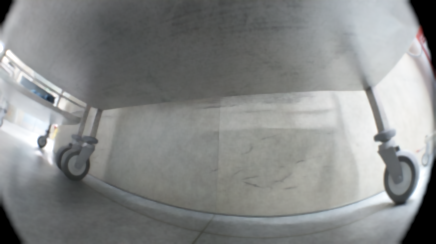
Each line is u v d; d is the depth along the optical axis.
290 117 0.299
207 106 0.372
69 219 0.092
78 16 0.094
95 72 0.198
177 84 0.239
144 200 0.296
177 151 0.344
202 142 0.336
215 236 0.159
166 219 0.205
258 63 0.177
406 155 0.066
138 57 0.174
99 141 0.451
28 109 0.302
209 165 0.309
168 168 0.332
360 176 0.188
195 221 0.213
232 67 0.190
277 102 0.322
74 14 0.089
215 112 0.359
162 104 0.421
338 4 0.074
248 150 0.299
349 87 0.188
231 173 0.289
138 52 0.165
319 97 0.293
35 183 0.108
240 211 0.251
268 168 0.271
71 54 0.146
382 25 0.060
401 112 0.170
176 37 0.145
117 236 0.110
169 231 0.161
